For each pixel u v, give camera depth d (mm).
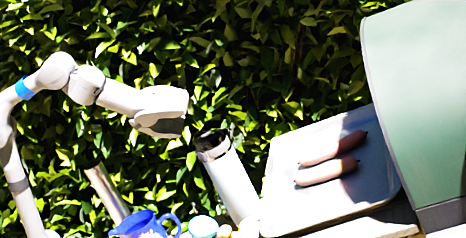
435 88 1153
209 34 2326
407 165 1157
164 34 2290
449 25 1202
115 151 2394
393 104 1171
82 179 2402
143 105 1925
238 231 1946
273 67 2269
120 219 2123
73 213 2461
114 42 2384
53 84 1899
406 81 1176
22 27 2211
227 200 2000
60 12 2399
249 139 2301
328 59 2148
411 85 1171
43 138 2411
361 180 1347
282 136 1572
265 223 1327
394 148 1160
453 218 1169
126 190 2408
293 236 1301
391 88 1182
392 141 1160
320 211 1321
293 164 1496
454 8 1228
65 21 2311
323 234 1269
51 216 2475
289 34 2156
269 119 2303
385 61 1213
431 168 1149
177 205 2401
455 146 1135
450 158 1139
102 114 2336
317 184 1398
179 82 2281
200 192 2540
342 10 2047
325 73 2304
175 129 1977
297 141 1560
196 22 2318
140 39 2271
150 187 2488
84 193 2461
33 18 2192
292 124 2258
